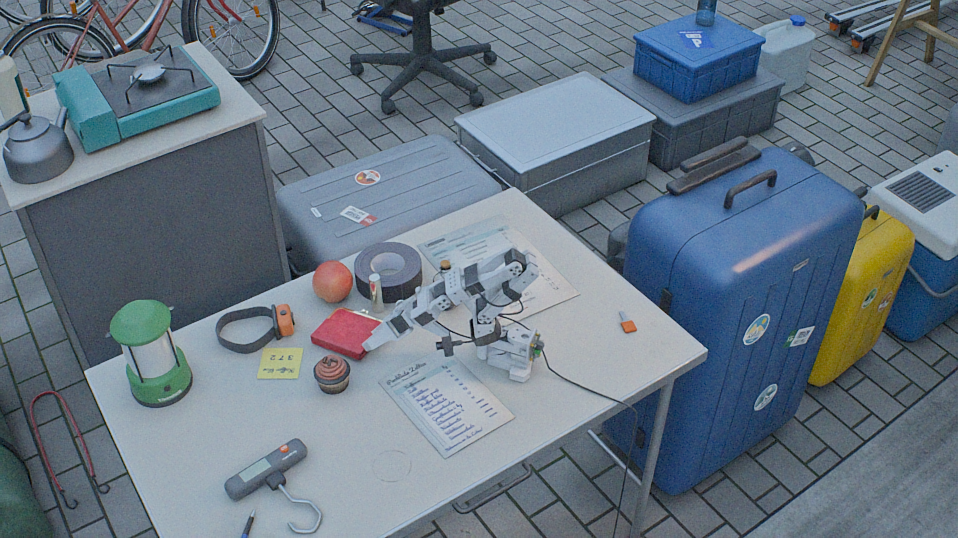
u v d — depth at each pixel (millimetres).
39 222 1903
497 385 1593
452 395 1572
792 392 2234
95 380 1598
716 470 2229
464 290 1487
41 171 1873
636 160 3156
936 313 2565
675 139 3193
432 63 3684
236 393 1578
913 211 2428
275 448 1489
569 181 3005
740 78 3331
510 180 2917
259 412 1546
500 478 1468
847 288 2197
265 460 1430
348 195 2746
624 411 2188
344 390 1584
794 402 2292
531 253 1498
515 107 3113
